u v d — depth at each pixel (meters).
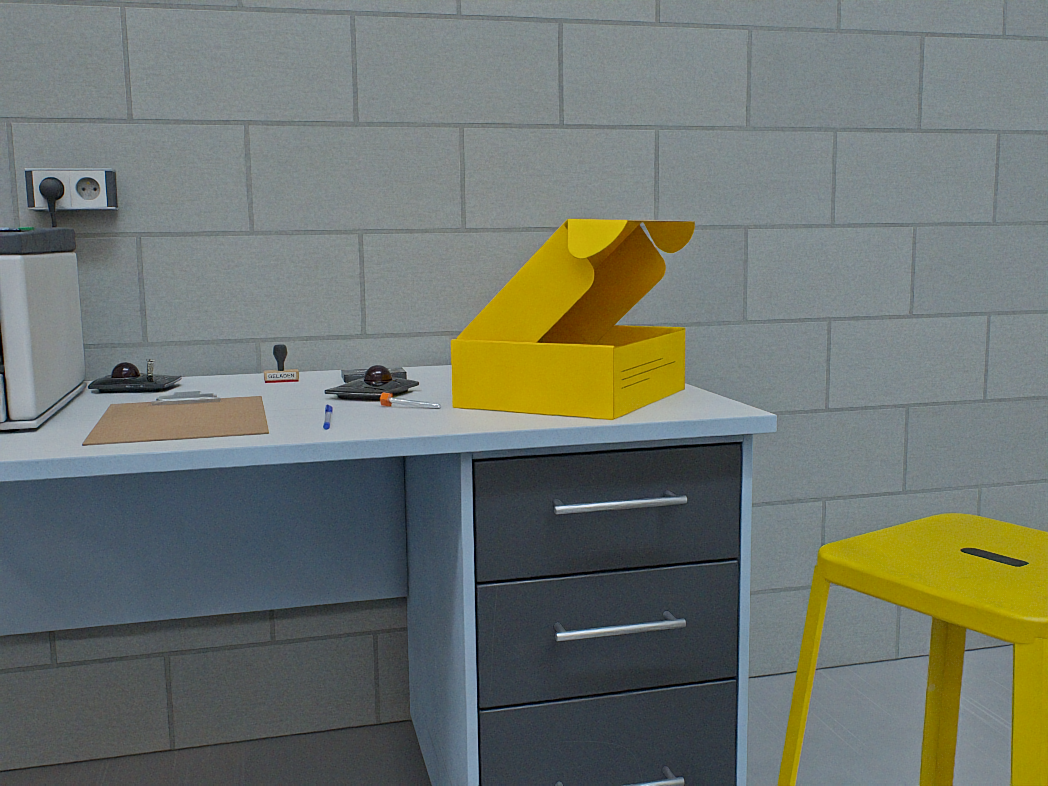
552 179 2.023
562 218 2.039
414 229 1.972
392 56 1.917
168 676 1.978
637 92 2.040
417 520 1.797
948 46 2.189
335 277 1.948
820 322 2.208
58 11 1.773
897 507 2.319
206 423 1.388
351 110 1.913
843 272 2.204
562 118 2.011
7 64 1.765
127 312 1.868
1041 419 2.379
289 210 1.911
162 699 1.981
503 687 1.402
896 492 2.313
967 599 0.951
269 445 1.253
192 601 1.884
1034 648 0.904
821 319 2.207
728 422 1.395
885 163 2.192
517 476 1.365
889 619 2.356
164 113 1.836
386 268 1.969
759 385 2.194
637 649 1.443
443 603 1.547
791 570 2.276
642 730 1.463
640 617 1.438
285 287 1.929
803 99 2.127
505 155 1.994
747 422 1.402
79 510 1.814
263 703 2.030
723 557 1.456
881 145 2.184
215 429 1.343
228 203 1.883
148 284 1.870
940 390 2.303
